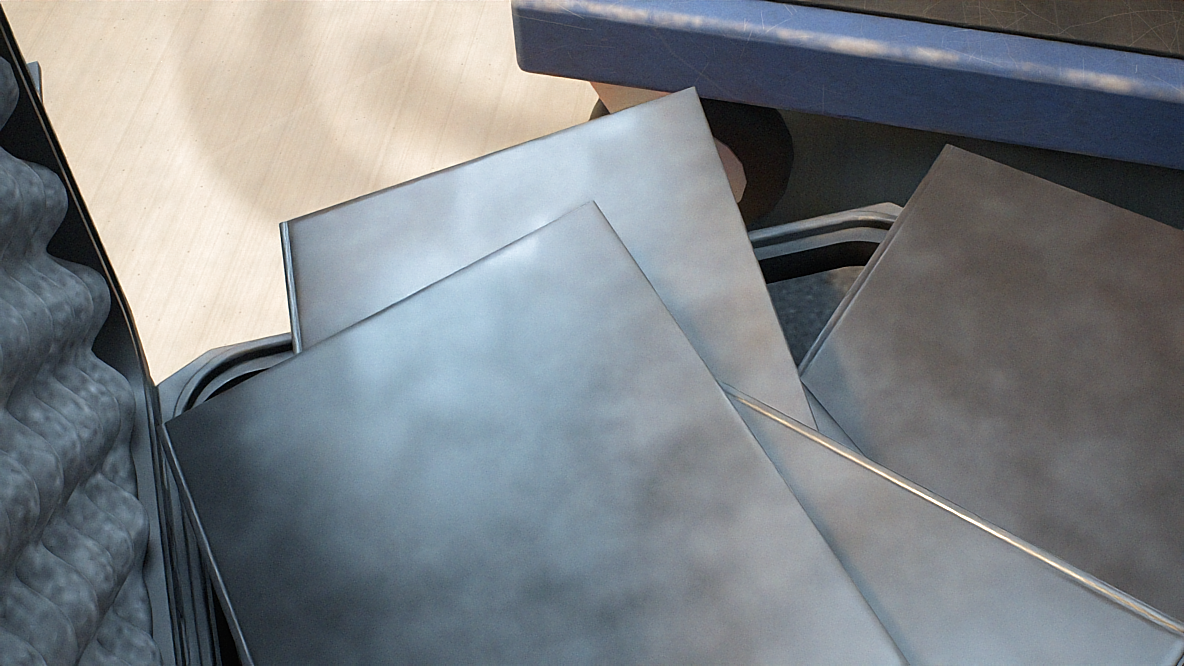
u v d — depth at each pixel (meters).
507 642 0.517
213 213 0.907
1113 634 0.491
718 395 0.555
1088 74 0.706
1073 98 0.713
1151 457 0.606
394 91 0.959
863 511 0.535
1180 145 0.716
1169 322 0.644
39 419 0.503
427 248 0.662
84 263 0.609
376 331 0.605
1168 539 0.584
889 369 0.637
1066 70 0.708
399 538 0.550
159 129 0.949
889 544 0.526
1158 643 0.486
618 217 0.647
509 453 0.560
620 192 0.655
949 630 0.504
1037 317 0.649
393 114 0.948
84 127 0.953
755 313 0.604
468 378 0.583
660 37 0.745
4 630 0.405
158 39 0.996
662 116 0.674
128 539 0.547
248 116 0.952
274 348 0.675
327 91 0.962
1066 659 0.490
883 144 0.917
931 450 0.613
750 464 0.536
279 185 0.918
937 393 0.629
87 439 0.538
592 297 0.592
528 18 0.756
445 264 0.654
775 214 0.889
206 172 0.926
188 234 0.899
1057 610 0.499
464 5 1.002
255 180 0.921
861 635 0.492
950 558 0.518
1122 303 0.651
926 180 0.697
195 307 0.867
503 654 0.515
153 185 0.922
